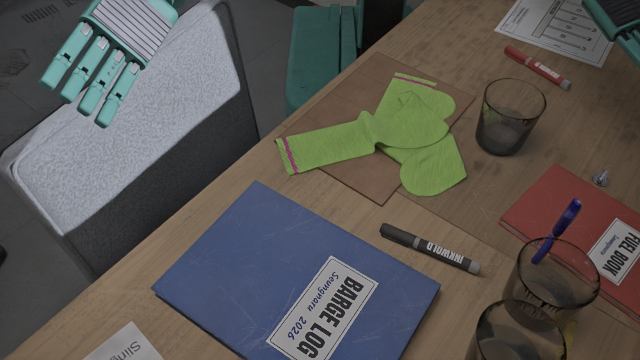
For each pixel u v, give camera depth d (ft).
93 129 2.127
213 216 2.356
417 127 2.655
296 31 5.247
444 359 1.939
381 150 2.602
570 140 2.673
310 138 2.643
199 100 2.665
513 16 3.381
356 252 2.154
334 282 2.063
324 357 1.870
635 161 2.581
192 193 2.883
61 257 4.952
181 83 2.477
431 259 2.216
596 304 2.085
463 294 2.111
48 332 2.001
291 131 2.686
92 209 2.255
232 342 1.905
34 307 4.621
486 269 2.186
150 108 2.369
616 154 2.611
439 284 2.060
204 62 2.576
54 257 4.952
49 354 1.946
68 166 2.076
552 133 2.705
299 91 4.655
